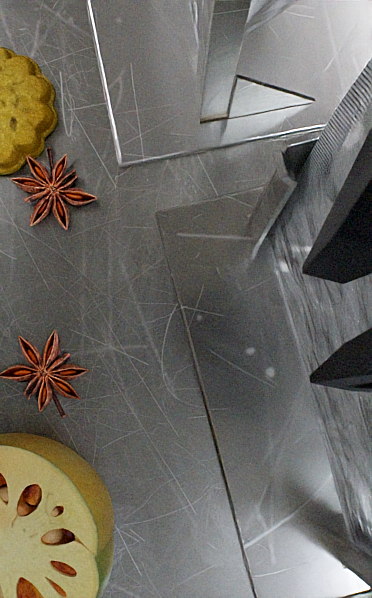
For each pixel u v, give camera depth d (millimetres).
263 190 343
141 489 390
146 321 398
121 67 408
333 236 171
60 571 340
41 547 338
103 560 342
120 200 405
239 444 389
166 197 405
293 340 395
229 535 389
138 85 407
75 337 397
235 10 299
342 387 173
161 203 405
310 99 404
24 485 335
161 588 385
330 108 408
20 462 334
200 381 392
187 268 398
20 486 336
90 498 333
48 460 332
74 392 389
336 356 163
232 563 387
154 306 399
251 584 384
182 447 392
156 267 401
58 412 393
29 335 396
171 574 386
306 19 412
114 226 403
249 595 386
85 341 397
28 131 395
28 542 339
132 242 402
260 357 394
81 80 411
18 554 340
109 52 408
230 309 396
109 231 403
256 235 388
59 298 399
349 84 409
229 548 388
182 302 396
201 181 406
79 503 330
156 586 385
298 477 388
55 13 414
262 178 407
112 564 352
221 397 391
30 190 399
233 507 386
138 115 405
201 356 393
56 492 332
